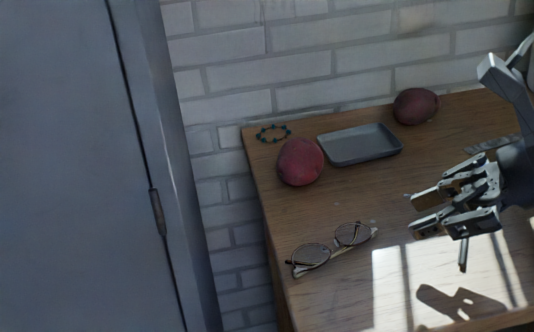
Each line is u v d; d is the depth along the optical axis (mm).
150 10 701
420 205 712
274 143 1018
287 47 1065
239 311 1350
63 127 554
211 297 1002
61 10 503
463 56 1156
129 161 586
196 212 989
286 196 871
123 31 523
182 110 1078
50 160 567
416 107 988
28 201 583
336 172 919
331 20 1059
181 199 673
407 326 633
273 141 1018
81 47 522
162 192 611
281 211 838
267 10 1024
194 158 1133
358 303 668
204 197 1180
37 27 505
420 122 1019
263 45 1053
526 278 682
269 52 1063
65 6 502
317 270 723
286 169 852
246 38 1039
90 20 512
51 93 536
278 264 741
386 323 639
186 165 924
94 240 621
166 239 641
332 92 1128
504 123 1016
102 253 631
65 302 652
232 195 1190
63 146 563
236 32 1029
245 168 1168
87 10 508
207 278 975
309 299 680
